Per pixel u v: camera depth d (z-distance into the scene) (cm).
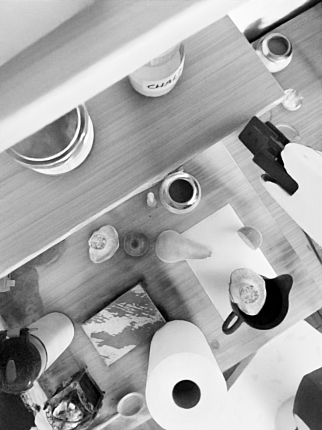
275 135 38.8
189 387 61.7
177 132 42.6
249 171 91.2
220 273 78.7
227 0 16.2
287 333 85.9
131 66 16.8
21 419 74.5
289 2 90.1
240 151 91.8
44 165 36.5
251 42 101.3
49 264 79.1
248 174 91.1
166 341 63.7
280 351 85.5
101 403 71.6
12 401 75.0
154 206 80.9
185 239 75.6
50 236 41.7
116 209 81.1
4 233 41.9
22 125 15.9
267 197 90.3
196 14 15.9
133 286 79.0
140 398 75.5
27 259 41.9
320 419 29.5
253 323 71.8
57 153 36.7
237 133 92.4
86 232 80.7
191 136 42.5
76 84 15.5
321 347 85.3
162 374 54.7
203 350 58.8
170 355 55.1
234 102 42.8
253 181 90.9
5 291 77.5
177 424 53.8
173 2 15.5
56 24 15.3
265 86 42.9
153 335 77.7
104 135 42.9
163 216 80.6
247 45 43.6
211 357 58.1
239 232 76.4
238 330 77.3
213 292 78.3
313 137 91.7
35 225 41.9
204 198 80.7
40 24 14.7
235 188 80.8
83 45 15.4
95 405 69.1
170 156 42.3
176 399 56.3
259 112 42.7
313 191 31.5
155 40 15.9
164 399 54.3
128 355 77.4
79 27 15.5
